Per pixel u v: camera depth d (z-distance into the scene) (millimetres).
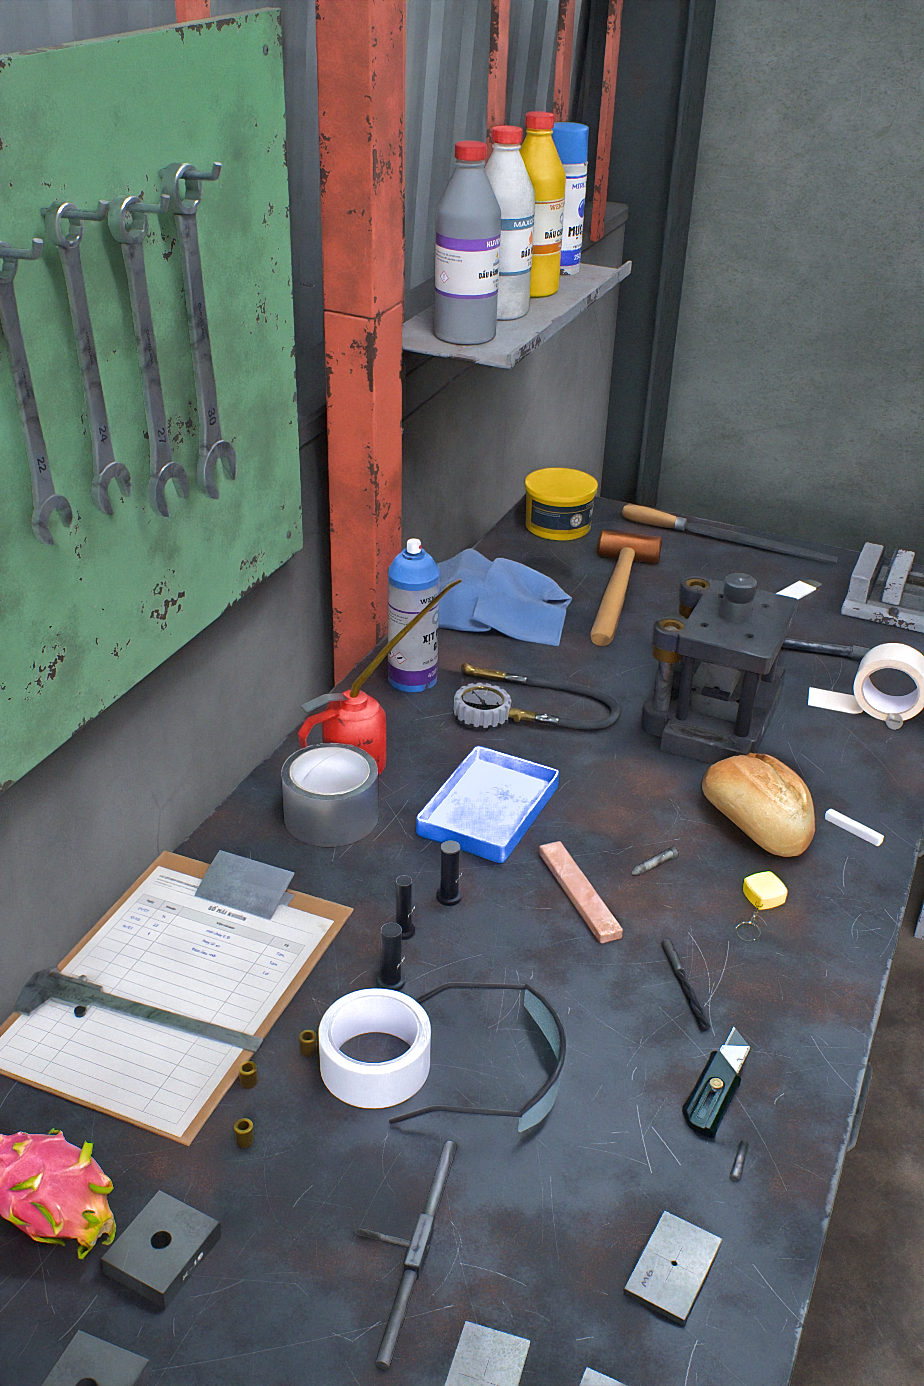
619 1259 1055
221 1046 1219
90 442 1249
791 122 2588
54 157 1112
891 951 1357
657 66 2562
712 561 2069
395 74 1497
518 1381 962
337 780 1534
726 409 2929
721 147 2664
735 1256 1061
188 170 1240
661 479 3076
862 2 2439
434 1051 1228
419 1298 1022
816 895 1425
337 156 1512
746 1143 1143
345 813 1446
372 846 1470
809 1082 1211
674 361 2923
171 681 1556
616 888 1424
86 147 1145
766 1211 1096
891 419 2792
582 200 2005
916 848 1496
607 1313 1017
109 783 1489
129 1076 1186
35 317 1138
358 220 1540
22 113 1066
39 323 1145
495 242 1710
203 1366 972
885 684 1784
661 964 1331
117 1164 1115
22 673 1240
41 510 1153
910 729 1696
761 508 3010
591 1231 1076
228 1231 1066
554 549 2087
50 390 1179
